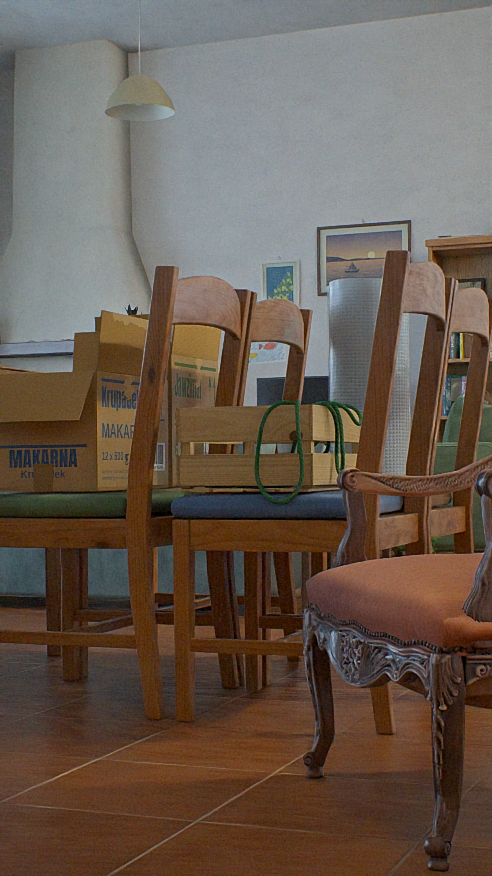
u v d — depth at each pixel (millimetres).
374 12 7836
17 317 8363
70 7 7703
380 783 2210
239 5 7695
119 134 8421
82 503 2845
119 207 8388
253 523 2707
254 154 8259
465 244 7495
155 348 2792
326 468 2763
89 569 4856
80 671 3350
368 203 7998
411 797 2116
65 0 7586
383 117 7971
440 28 7855
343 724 2713
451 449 5852
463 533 3422
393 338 2611
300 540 2673
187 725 2718
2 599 5330
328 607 2115
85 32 8150
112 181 8311
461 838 1883
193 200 8401
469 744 2509
